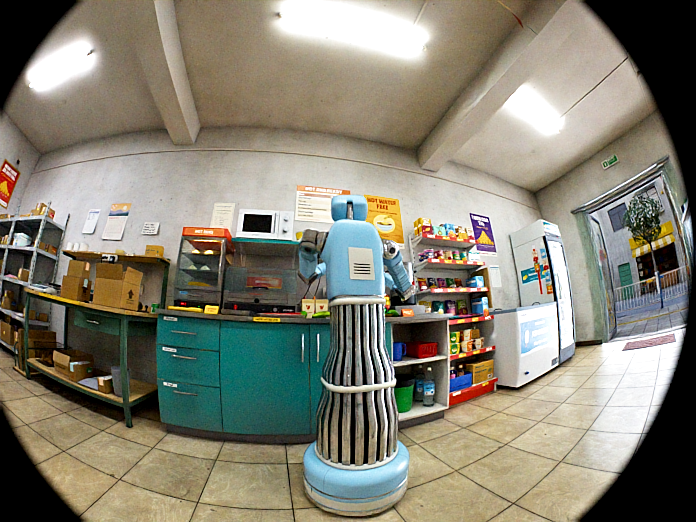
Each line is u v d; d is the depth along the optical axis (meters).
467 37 1.212
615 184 1.688
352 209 1.151
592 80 0.951
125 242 1.784
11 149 0.894
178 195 2.035
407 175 2.693
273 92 1.986
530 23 0.756
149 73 1.210
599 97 1.080
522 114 1.879
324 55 1.598
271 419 1.199
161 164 2.077
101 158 1.901
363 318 0.881
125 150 2.014
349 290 0.918
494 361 1.935
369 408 0.742
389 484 0.591
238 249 1.897
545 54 0.888
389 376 0.814
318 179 2.403
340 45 1.494
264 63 1.635
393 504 0.568
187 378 1.157
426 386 1.575
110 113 1.668
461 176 2.949
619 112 1.039
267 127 2.473
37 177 1.541
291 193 2.293
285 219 1.815
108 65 1.086
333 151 2.554
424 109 2.160
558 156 2.349
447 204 2.715
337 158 2.526
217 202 2.106
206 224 2.026
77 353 1.195
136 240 1.820
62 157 1.739
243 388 1.222
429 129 2.452
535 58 0.975
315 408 1.274
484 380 1.811
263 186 2.251
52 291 1.046
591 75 0.905
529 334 1.745
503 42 1.119
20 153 1.121
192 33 1.161
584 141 1.847
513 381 1.632
